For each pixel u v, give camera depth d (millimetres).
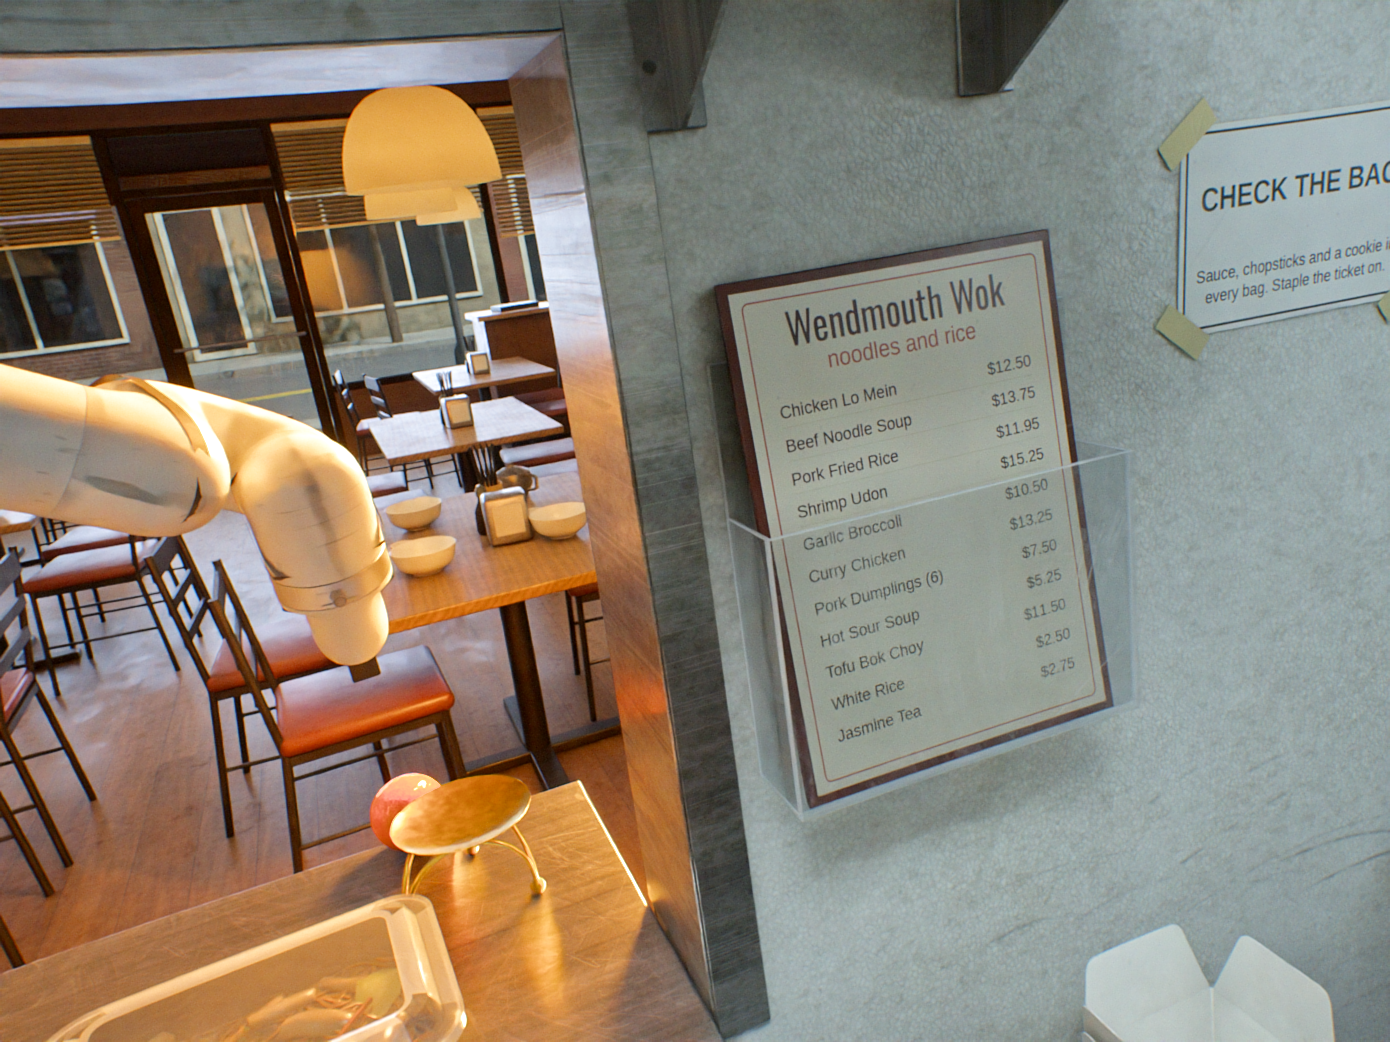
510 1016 678
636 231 537
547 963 721
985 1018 753
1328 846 853
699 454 580
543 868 826
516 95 609
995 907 735
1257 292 703
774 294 562
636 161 529
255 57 472
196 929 817
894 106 580
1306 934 865
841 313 577
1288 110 682
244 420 712
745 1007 667
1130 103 637
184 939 807
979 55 589
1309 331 730
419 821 799
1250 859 823
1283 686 796
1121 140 640
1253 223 690
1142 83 637
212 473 632
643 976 696
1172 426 703
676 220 547
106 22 439
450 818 802
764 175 560
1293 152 689
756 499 567
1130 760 754
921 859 701
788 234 572
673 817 645
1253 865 825
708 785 623
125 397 623
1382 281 742
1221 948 831
